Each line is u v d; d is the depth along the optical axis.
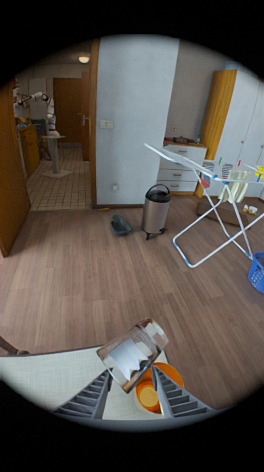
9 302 1.158
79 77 4.457
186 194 3.169
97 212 2.320
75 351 0.365
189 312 1.275
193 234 2.141
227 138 2.524
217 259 1.804
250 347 1.073
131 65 1.537
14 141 1.695
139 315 1.219
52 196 2.568
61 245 1.719
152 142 2.069
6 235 1.498
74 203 2.456
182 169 2.827
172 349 1.046
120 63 1.505
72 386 0.307
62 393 0.293
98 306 1.239
